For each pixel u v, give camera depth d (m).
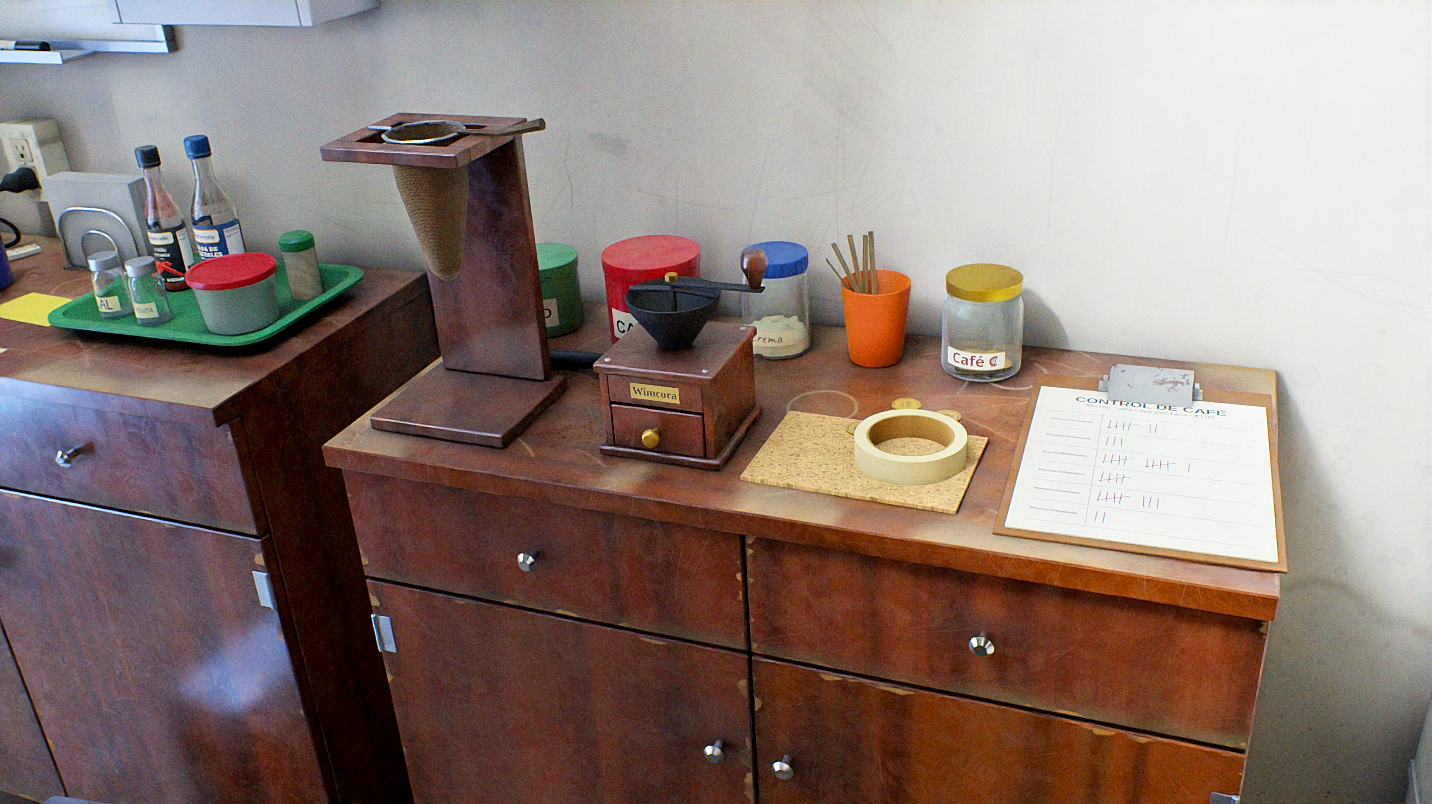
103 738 1.729
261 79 1.632
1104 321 1.359
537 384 1.343
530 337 1.327
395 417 1.291
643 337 1.234
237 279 1.460
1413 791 1.413
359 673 1.628
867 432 1.178
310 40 1.578
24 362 1.467
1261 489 1.095
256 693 1.552
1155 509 1.076
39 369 1.446
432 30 1.507
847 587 1.136
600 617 1.267
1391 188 1.198
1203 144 1.243
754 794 1.299
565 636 1.298
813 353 1.411
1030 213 1.337
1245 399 1.248
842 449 1.201
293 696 1.527
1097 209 1.309
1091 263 1.337
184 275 1.631
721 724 1.271
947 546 1.054
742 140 1.422
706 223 1.485
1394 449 1.305
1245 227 1.263
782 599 1.170
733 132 1.422
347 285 1.571
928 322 1.436
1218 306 1.307
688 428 1.181
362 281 1.644
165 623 1.558
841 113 1.365
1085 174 1.298
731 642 1.217
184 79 1.679
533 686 1.350
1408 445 1.298
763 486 1.157
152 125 1.736
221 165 1.722
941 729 1.169
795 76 1.366
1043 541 1.050
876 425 1.195
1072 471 1.140
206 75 1.663
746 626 1.203
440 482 1.239
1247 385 1.281
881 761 1.214
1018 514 1.081
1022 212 1.340
